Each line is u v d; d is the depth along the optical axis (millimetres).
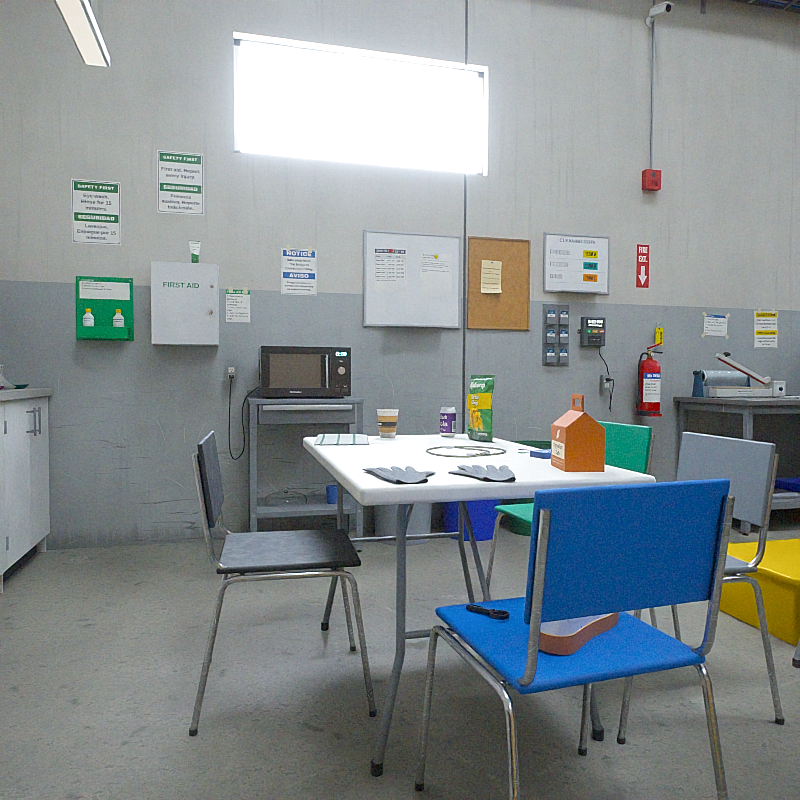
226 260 3817
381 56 4063
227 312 3828
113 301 3659
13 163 3513
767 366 4847
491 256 4234
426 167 4210
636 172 4503
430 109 4203
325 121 4032
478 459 1930
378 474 1565
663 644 1299
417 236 4100
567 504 1086
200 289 3643
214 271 3659
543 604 1106
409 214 4094
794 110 4829
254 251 3857
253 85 3913
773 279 4833
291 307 3924
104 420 3676
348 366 3587
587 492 1095
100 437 3674
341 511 2503
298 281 3929
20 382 3559
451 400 4210
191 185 3750
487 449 2195
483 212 4222
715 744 1248
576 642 1262
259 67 3918
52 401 3604
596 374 4477
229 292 3827
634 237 4517
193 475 3811
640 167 4509
